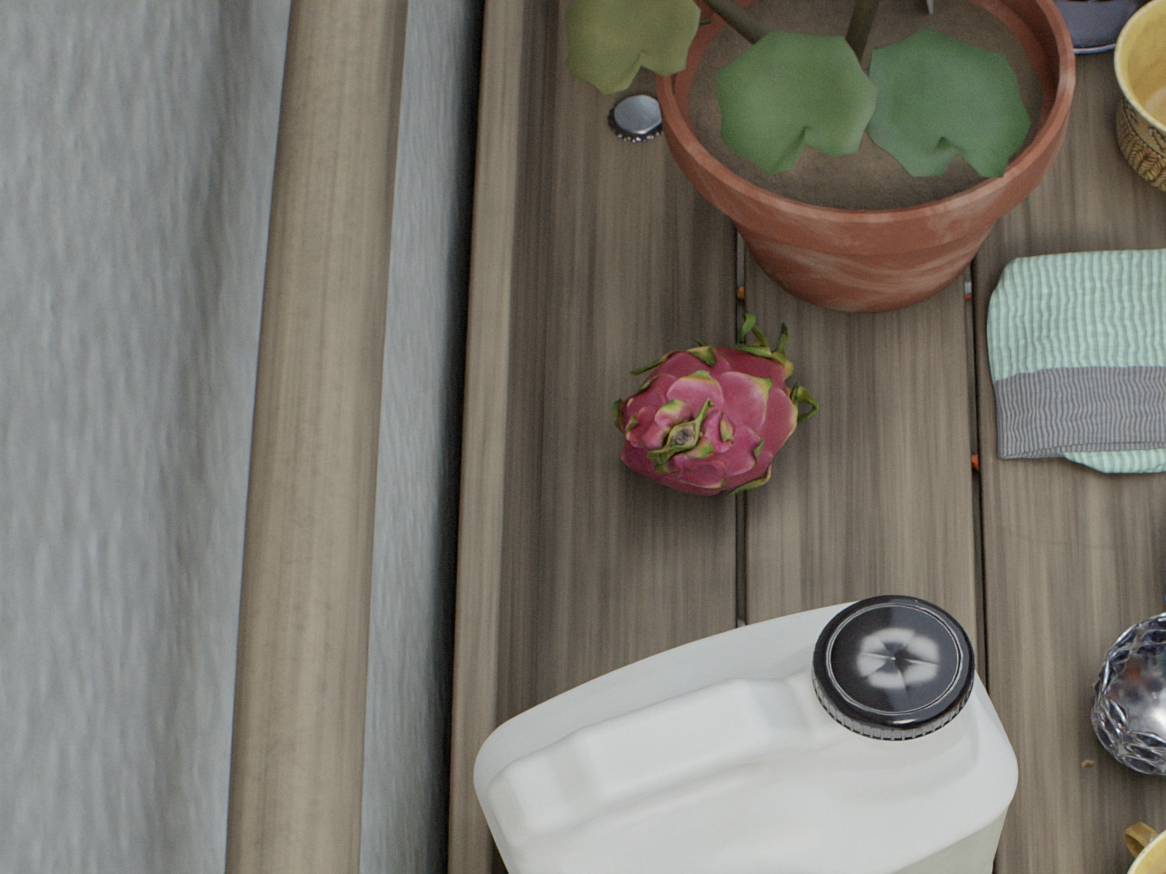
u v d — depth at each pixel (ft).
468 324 3.424
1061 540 3.782
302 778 1.856
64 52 1.681
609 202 3.939
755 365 3.646
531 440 3.678
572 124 3.978
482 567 3.326
